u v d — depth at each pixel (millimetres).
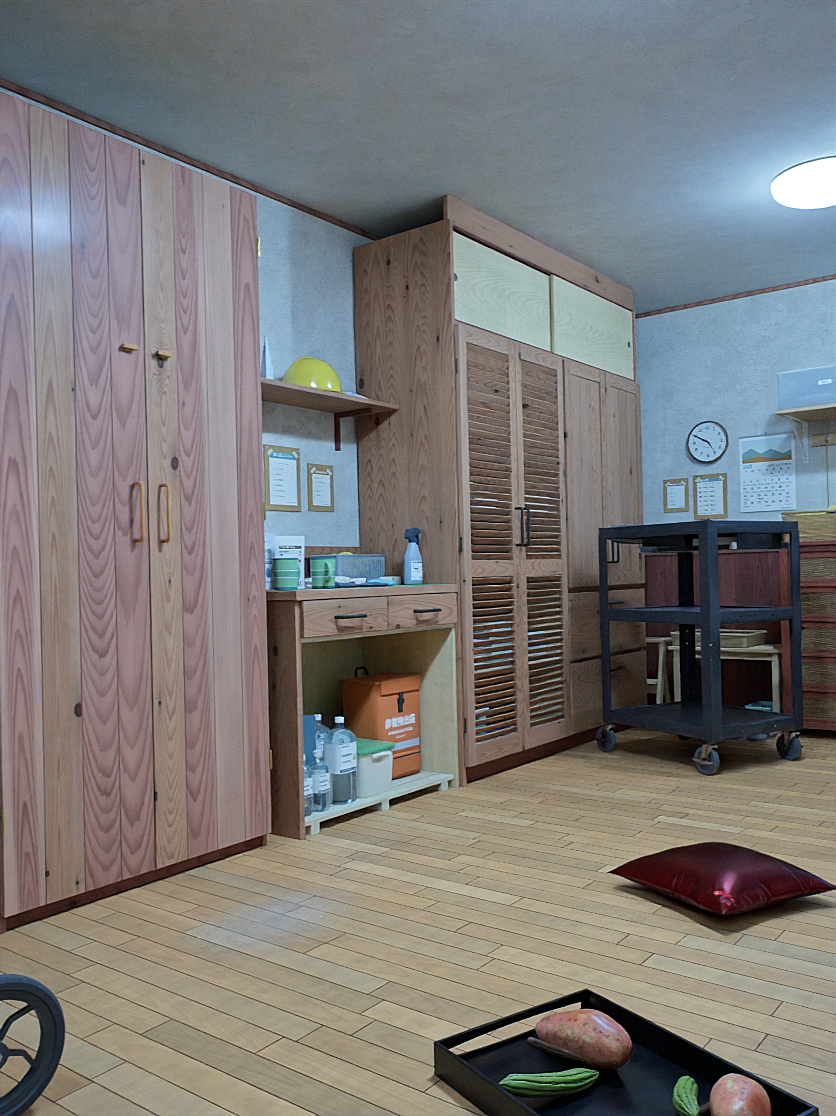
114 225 2626
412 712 3835
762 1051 1694
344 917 2396
